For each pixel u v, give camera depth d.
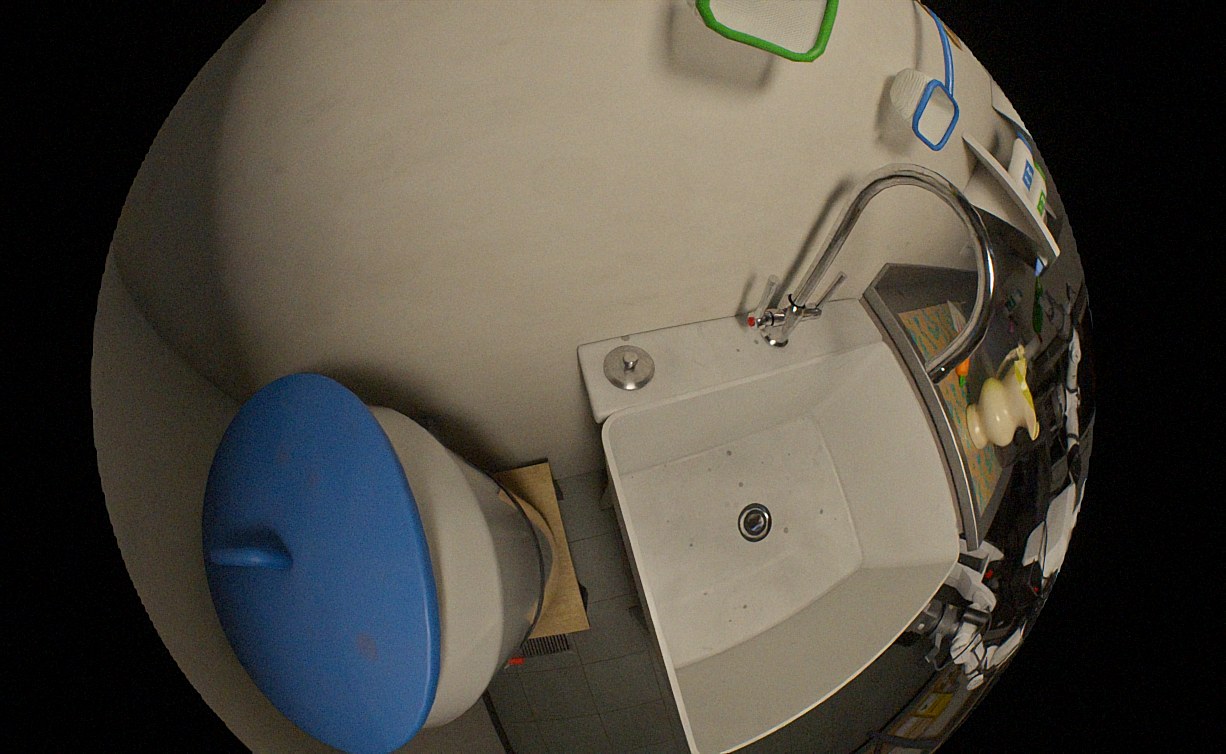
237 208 0.110
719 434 0.598
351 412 0.192
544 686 0.784
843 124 0.179
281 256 0.177
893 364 0.437
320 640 0.105
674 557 0.570
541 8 0.093
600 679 0.804
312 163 0.129
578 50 0.129
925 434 0.365
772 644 0.399
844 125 0.180
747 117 0.188
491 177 0.208
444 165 0.185
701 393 0.402
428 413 0.506
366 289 0.256
